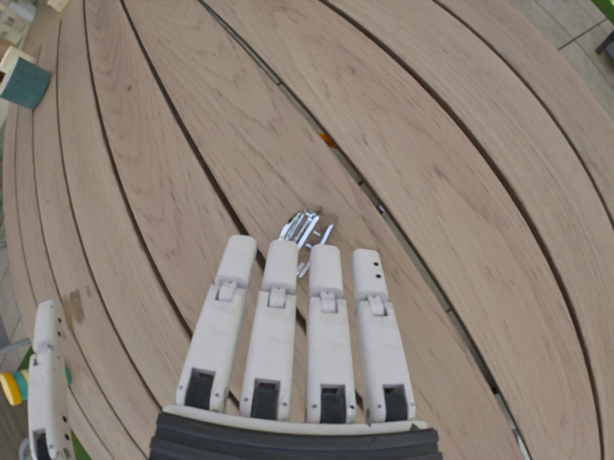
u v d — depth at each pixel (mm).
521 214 181
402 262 188
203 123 227
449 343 176
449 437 167
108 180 249
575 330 160
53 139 290
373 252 139
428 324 181
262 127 215
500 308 170
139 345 227
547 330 158
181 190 226
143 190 236
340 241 197
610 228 147
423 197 188
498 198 176
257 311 104
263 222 209
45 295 271
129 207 248
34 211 289
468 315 175
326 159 203
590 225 154
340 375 84
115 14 294
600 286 147
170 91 240
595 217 153
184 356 216
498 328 169
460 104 185
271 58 219
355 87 203
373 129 198
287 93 1015
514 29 175
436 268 182
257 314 102
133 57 262
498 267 173
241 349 206
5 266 1510
